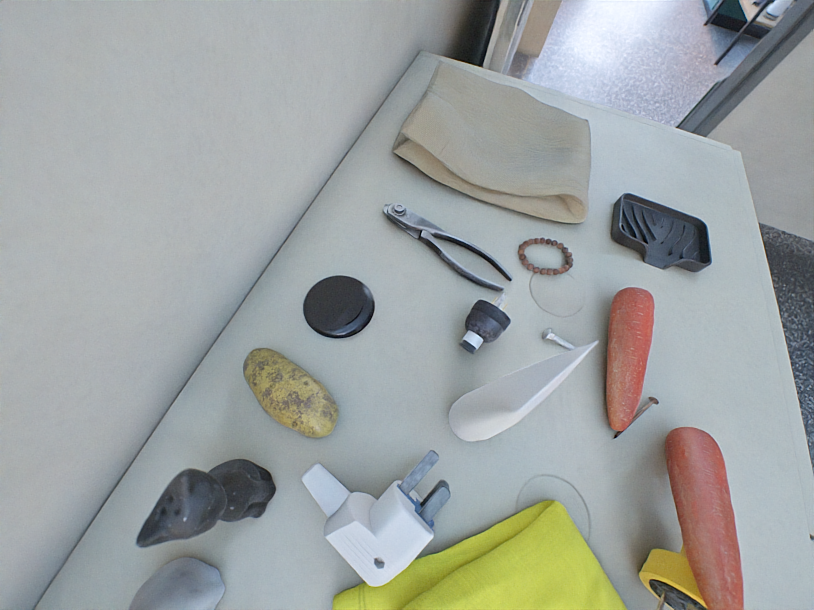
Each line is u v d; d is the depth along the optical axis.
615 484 0.282
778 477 0.296
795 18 1.061
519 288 0.368
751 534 0.272
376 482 0.267
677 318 0.368
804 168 1.373
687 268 0.395
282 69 0.264
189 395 0.286
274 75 0.258
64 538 0.221
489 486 0.273
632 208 0.435
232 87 0.223
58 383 0.181
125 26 0.149
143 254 0.204
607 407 0.304
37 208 0.143
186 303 0.257
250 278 0.333
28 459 0.179
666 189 0.472
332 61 0.330
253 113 0.251
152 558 0.232
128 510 0.244
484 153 0.445
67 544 0.225
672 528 0.269
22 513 0.186
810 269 1.649
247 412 0.284
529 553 0.228
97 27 0.139
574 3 2.960
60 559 0.224
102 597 0.219
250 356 0.279
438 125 0.393
